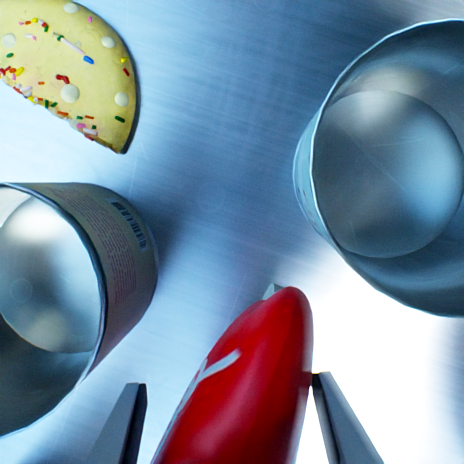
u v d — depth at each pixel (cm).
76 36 23.5
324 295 24.0
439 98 22.3
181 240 24.3
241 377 13.7
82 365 21.4
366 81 21.2
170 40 24.9
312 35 24.8
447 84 20.2
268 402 13.4
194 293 24.2
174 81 24.8
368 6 24.8
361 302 23.9
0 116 24.9
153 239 24.2
